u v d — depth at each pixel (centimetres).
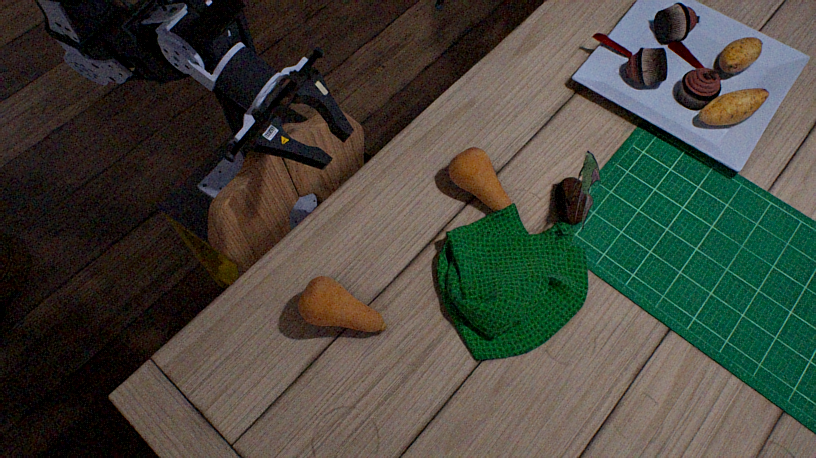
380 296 81.9
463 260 81.0
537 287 79.4
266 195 82.5
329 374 76.9
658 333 80.0
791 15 107.8
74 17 63.3
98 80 76.1
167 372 76.7
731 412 75.3
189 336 78.9
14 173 178.6
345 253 84.8
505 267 82.2
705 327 80.2
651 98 97.5
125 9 68.7
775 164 92.8
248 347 78.4
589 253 85.0
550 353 78.5
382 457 72.3
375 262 84.2
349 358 77.9
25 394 148.9
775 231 87.0
